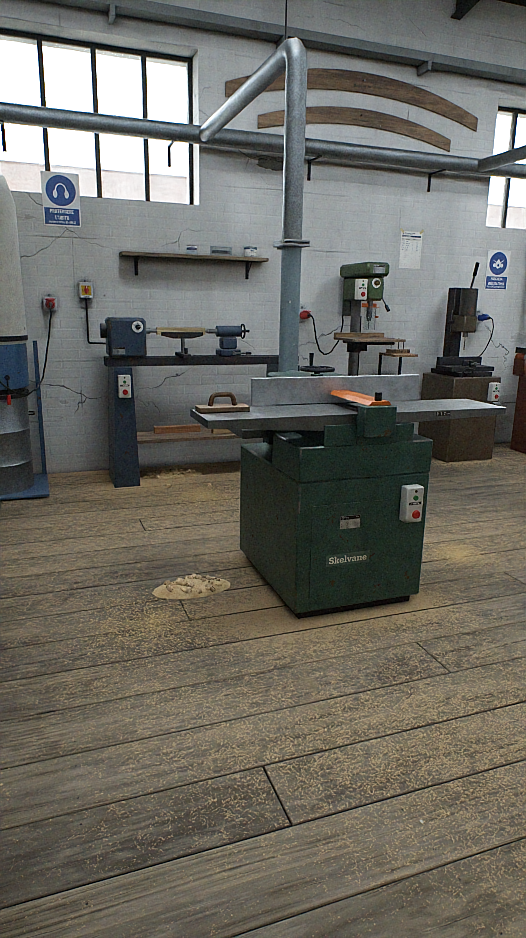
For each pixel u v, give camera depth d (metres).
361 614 2.622
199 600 2.719
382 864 1.443
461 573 3.050
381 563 2.607
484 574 3.046
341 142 4.660
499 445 5.985
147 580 2.906
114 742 1.828
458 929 1.294
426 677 2.183
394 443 2.485
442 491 4.427
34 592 2.763
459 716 1.975
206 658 2.273
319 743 1.840
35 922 1.292
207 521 3.719
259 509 2.847
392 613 2.635
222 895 1.359
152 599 2.719
